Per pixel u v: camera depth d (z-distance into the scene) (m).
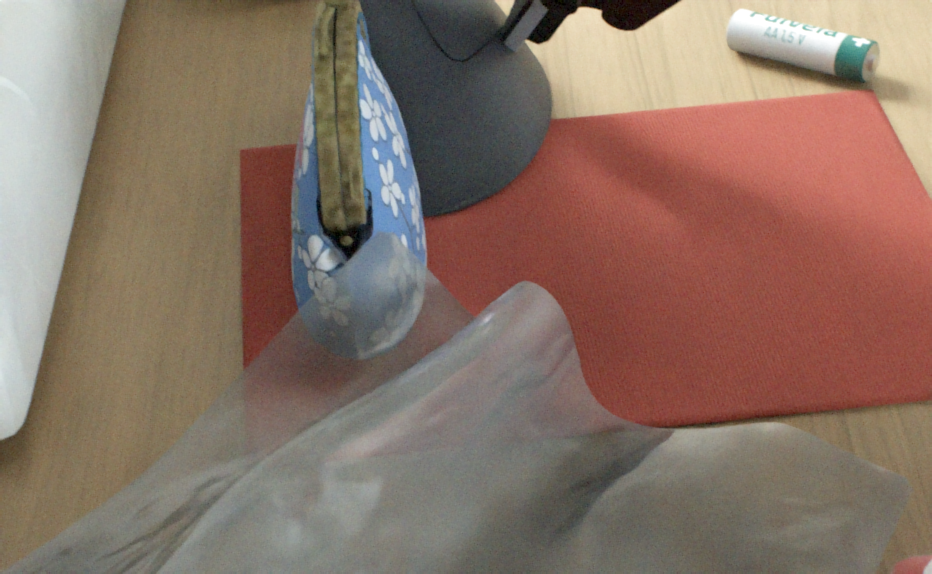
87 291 0.598
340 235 0.526
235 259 0.607
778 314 0.569
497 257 0.599
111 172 0.651
